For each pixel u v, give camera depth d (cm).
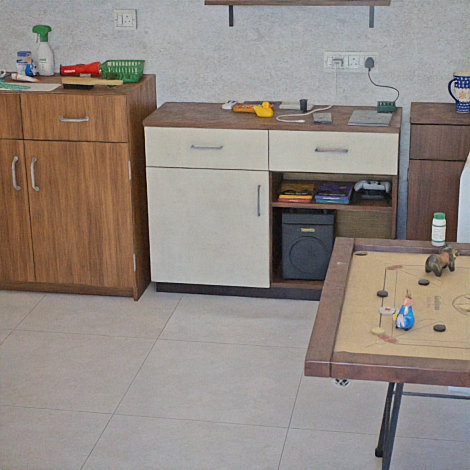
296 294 433.7
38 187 424.9
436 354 239.4
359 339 247.9
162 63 447.0
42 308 430.4
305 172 411.6
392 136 398.4
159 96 452.1
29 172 423.4
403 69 428.7
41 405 350.4
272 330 405.5
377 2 405.3
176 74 447.4
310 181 447.3
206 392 357.3
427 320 257.8
